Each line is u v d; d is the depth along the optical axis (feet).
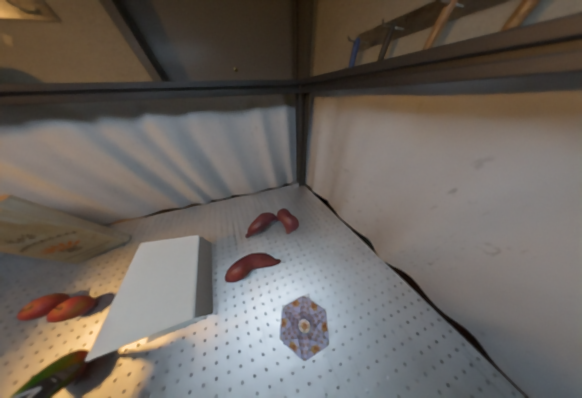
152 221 2.093
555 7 0.898
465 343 0.974
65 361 0.869
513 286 0.704
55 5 1.710
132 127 1.363
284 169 2.500
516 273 0.685
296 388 0.850
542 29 0.358
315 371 0.900
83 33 1.903
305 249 1.615
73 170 1.459
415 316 1.100
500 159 0.584
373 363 0.918
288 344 0.897
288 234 1.800
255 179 2.402
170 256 1.252
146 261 1.166
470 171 0.678
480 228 0.748
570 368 0.643
